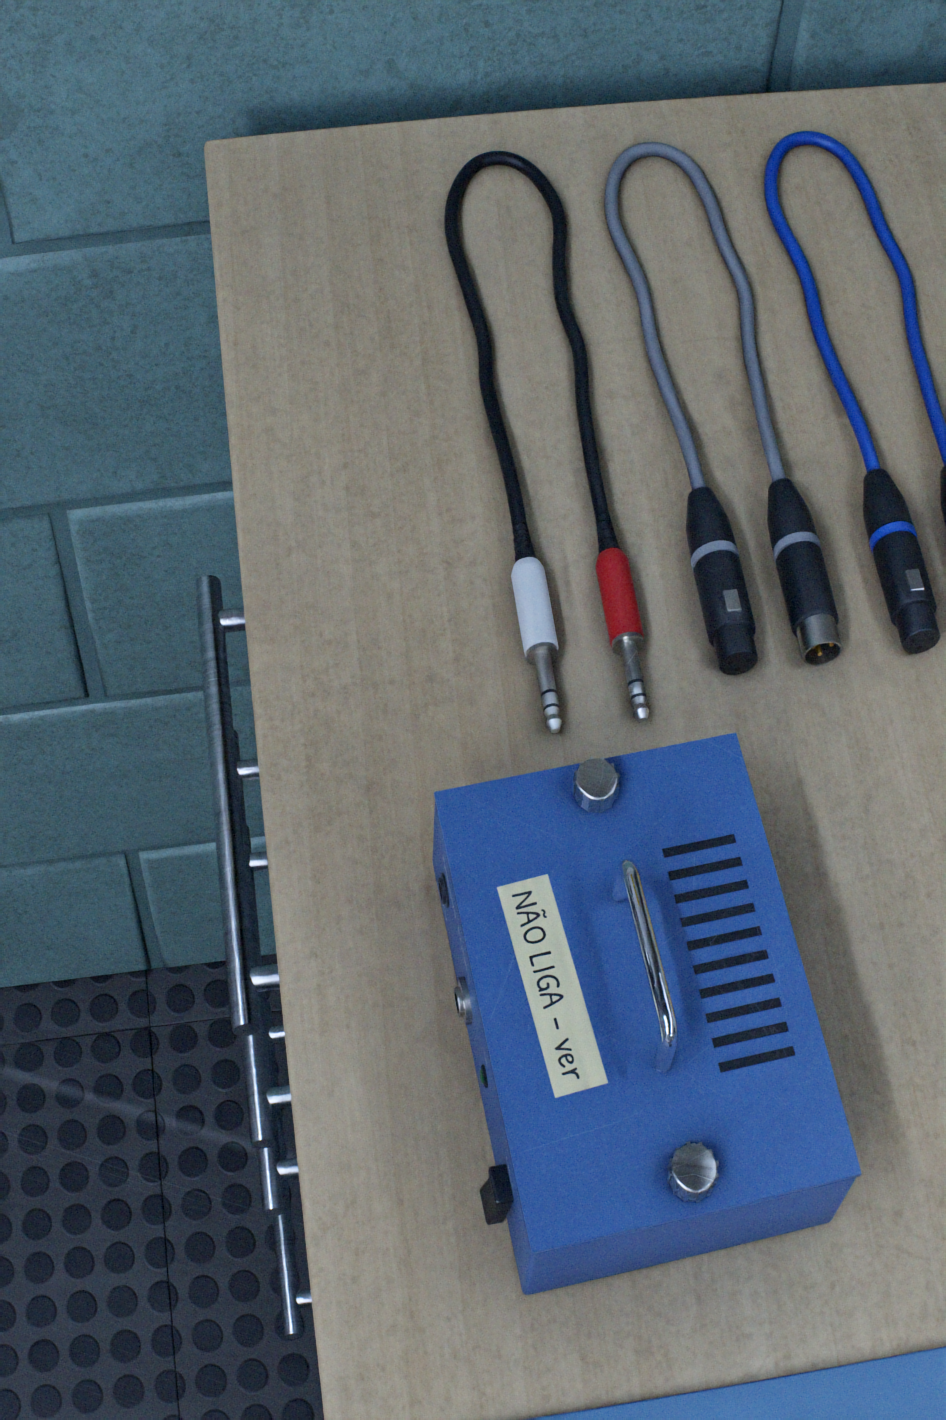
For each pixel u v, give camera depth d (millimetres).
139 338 1049
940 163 897
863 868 728
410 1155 673
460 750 746
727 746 693
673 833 676
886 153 899
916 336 839
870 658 771
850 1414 632
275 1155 1001
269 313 842
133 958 1646
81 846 1481
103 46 888
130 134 934
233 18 887
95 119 923
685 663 767
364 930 711
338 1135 676
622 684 762
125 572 1216
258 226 865
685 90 965
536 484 804
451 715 753
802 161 894
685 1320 649
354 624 771
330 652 764
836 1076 690
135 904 1573
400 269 855
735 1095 633
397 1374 638
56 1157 1597
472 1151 674
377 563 784
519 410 821
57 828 1454
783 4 933
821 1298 653
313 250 859
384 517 794
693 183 882
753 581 786
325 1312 647
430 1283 653
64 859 1503
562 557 788
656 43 937
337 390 823
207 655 880
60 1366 1518
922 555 794
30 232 974
